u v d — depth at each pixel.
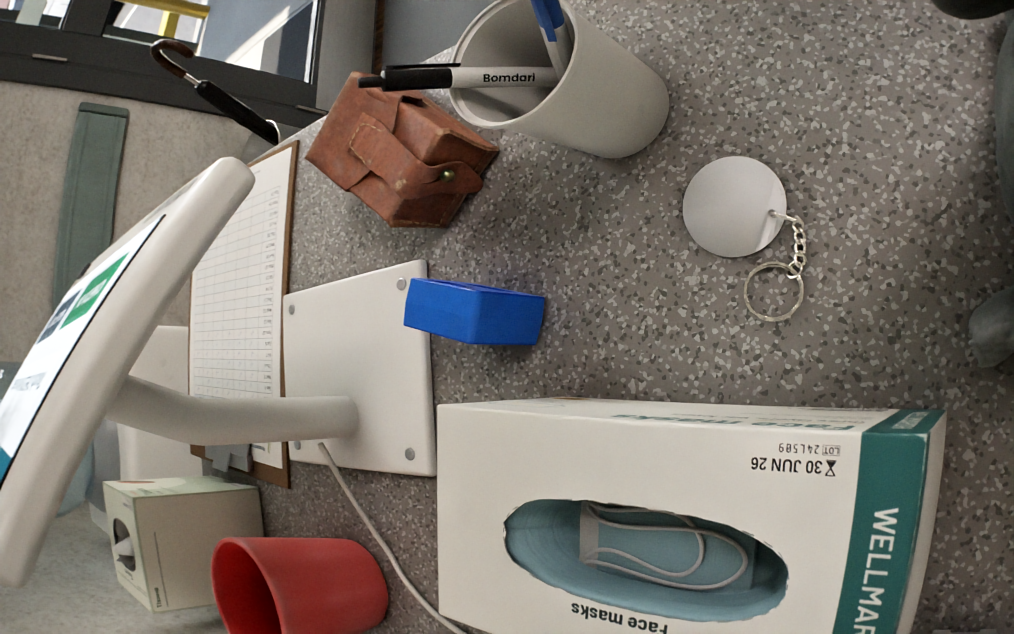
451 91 0.282
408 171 0.356
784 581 0.185
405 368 0.412
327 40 1.866
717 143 0.288
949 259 0.216
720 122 0.286
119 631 0.495
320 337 0.478
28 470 0.179
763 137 0.272
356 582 0.409
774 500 0.181
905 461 0.155
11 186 1.143
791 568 0.174
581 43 0.238
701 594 0.213
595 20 0.335
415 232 0.424
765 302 0.271
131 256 0.246
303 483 0.505
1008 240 0.198
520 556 0.251
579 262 0.338
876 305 0.237
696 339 0.293
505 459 0.252
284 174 0.542
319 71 1.838
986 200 0.204
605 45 0.258
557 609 0.231
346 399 0.446
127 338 0.215
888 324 0.234
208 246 0.248
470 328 0.316
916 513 0.150
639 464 0.213
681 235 0.300
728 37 0.282
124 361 0.214
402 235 0.433
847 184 0.246
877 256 0.237
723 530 0.212
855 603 0.158
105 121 1.312
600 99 0.264
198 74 1.534
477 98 0.290
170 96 1.453
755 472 0.186
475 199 0.390
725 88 0.284
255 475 0.556
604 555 0.244
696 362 0.292
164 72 1.456
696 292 0.294
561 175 0.348
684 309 0.298
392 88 0.264
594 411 0.252
